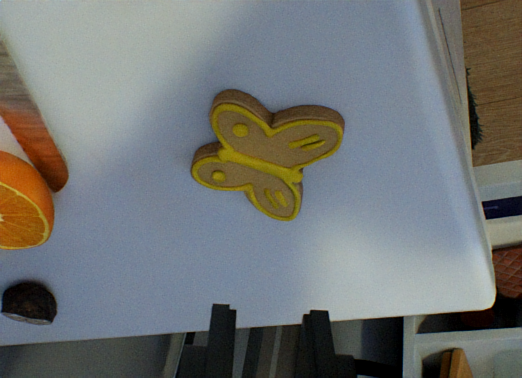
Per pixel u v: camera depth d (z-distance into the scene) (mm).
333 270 417
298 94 316
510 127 1381
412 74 297
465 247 380
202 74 316
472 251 383
